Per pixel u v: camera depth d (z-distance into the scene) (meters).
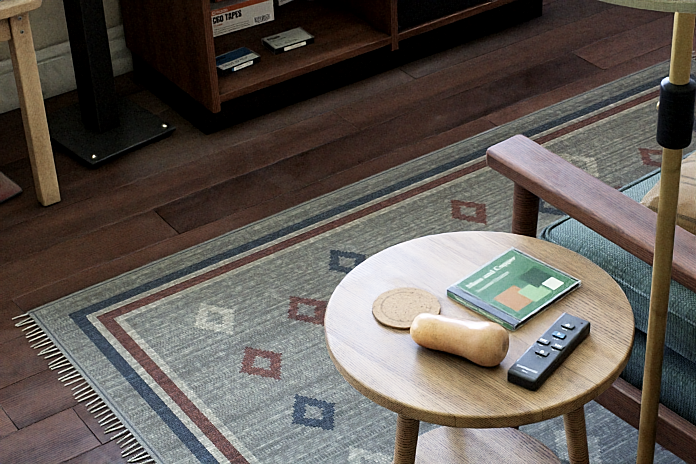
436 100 3.627
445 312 2.029
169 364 2.799
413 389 1.895
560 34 3.898
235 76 3.521
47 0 3.624
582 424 2.051
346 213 3.210
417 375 1.918
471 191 3.262
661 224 1.480
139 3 3.601
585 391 1.877
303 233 3.152
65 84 3.739
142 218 3.242
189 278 3.032
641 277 2.232
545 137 3.444
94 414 2.695
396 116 3.569
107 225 3.224
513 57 3.800
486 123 3.521
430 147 3.439
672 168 1.442
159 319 2.919
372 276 2.108
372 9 3.692
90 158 3.424
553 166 2.177
